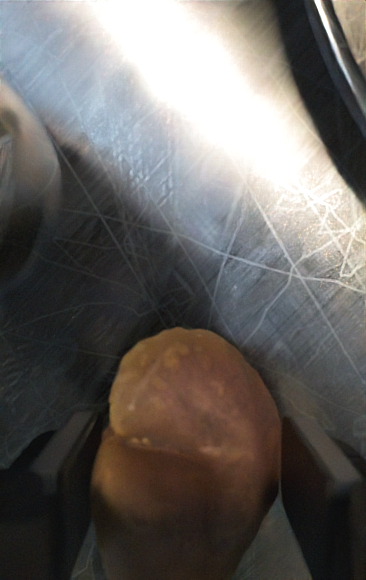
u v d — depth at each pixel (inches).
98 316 5.14
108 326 5.16
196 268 5.09
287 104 4.89
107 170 4.97
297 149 4.95
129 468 3.64
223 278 5.10
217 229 5.04
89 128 4.92
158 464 3.77
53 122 4.91
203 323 5.15
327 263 5.08
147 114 4.91
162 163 4.96
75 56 4.84
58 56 4.84
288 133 4.93
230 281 5.10
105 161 4.96
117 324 5.15
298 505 3.95
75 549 3.60
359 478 3.23
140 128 4.92
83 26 4.81
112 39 4.82
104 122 4.91
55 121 4.91
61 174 4.97
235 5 4.79
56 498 3.25
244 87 4.88
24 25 4.81
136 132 4.93
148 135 4.93
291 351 5.19
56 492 3.24
